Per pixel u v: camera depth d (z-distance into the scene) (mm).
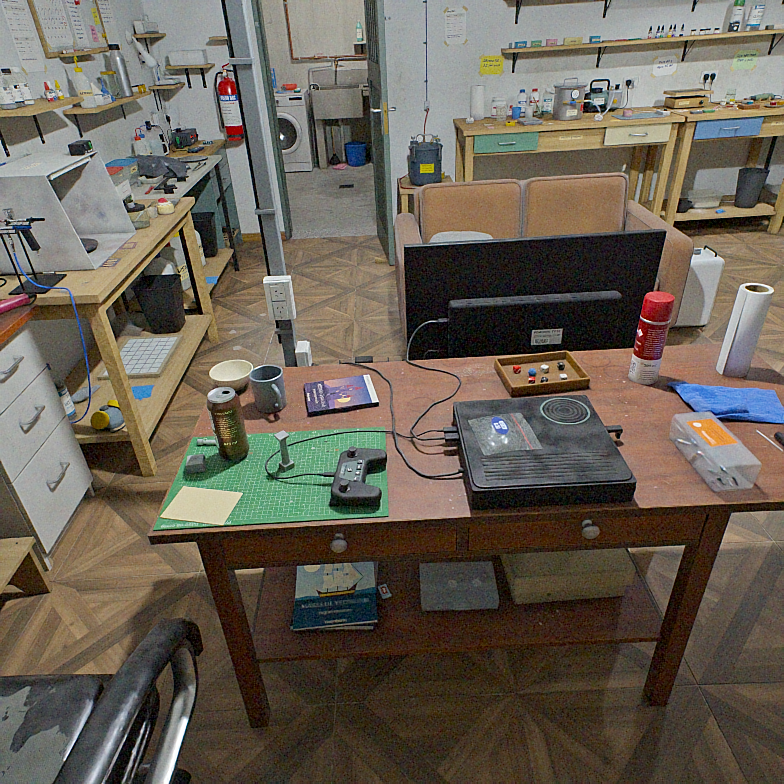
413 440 1319
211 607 1866
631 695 1574
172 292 3021
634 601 1535
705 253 3194
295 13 6949
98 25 3445
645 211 3187
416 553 1236
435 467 1236
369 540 1210
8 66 2597
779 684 1589
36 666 1727
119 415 2428
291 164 7226
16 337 1883
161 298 3020
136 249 2371
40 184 2020
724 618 1759
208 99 4474
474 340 1770
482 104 4436
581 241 1663
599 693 1581
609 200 3173
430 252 1664
